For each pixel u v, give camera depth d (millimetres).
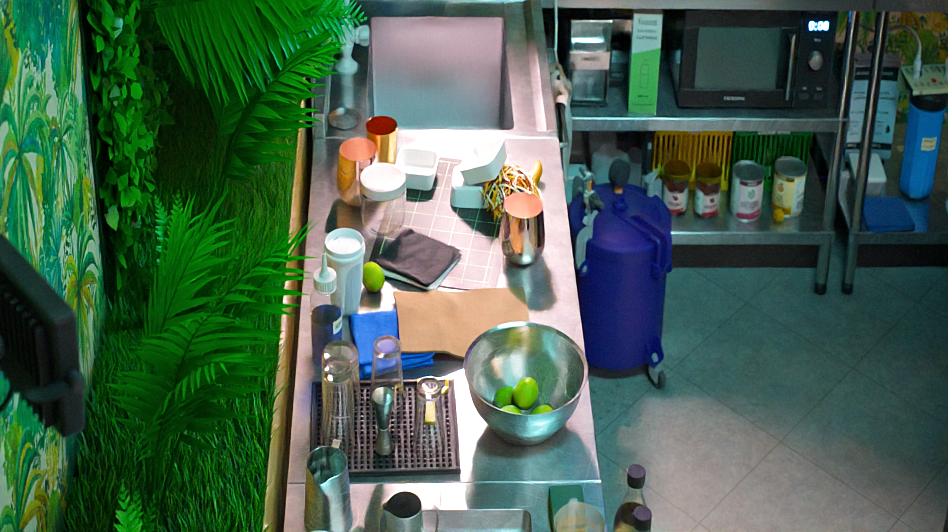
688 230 5059
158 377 2549
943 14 5425
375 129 3917
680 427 4699
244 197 3405
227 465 2807
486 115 4692
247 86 3200
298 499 3124
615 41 5103
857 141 5364
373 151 3847
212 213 2556
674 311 5098
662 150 5174
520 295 3601
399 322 3471
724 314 5092
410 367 3405
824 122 4898
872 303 5149
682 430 4690
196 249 2652
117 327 3109
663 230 4614
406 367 3402
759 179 5045
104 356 3008
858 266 5293
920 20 5433
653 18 4756
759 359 4933
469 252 3718
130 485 2753
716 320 5069
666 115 4886
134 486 2761
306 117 3158
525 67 4358
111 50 2937
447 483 3170
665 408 4759
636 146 5405
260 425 2876
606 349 4760
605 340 4747
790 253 5337
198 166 3498
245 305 2561
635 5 4690
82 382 1663
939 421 4738
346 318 3537
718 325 5050
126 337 3063
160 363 2517
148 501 2710
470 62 4620
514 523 3132
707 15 4765
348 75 4308
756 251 5341
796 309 5118
